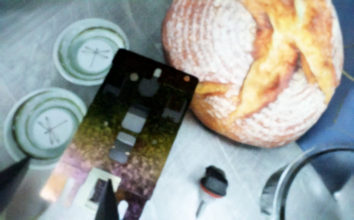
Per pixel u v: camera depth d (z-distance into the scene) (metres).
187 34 0.231
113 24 0.296
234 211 0.262
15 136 0.260
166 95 0.200
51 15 0.319
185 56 0.233
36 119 0.273
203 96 0.229
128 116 0.195
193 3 0.238
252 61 0.196
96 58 0.298
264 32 0.192
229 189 0.269
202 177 0.256
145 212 0.258
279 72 0.200
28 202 0.256
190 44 0.228
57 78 0.298
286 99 0.204
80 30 0.301
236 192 0.268
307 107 0.214
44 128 0.271
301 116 0.217
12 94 0.290
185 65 0.233
